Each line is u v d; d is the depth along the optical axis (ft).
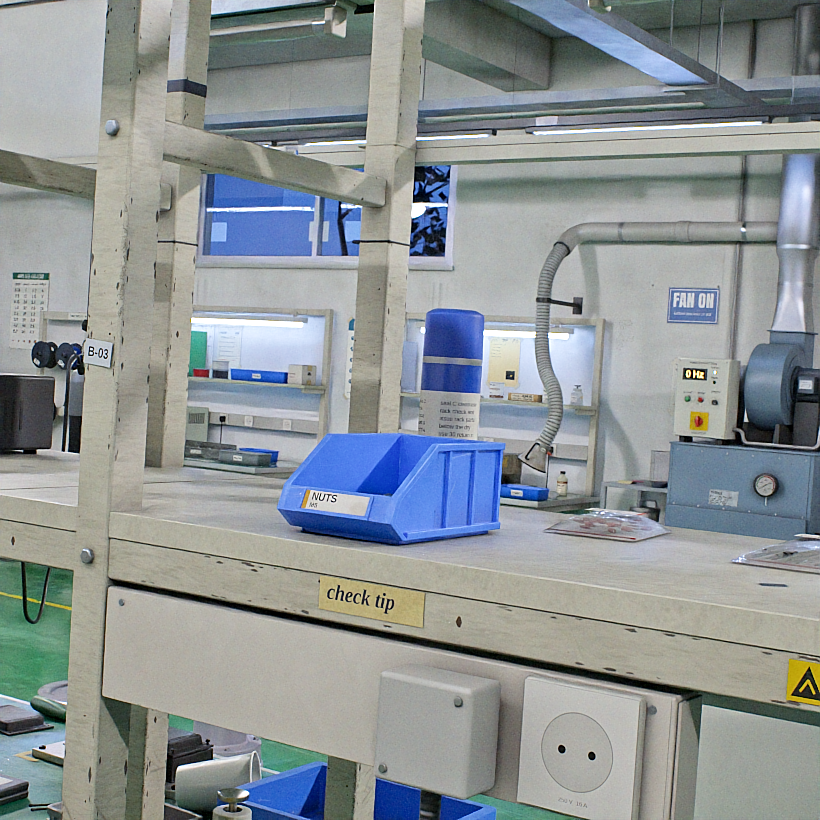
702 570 3.221
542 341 24.807
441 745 2.864
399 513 3.310
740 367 23.185
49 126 5.787
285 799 6.178
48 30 5.800
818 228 23.109
